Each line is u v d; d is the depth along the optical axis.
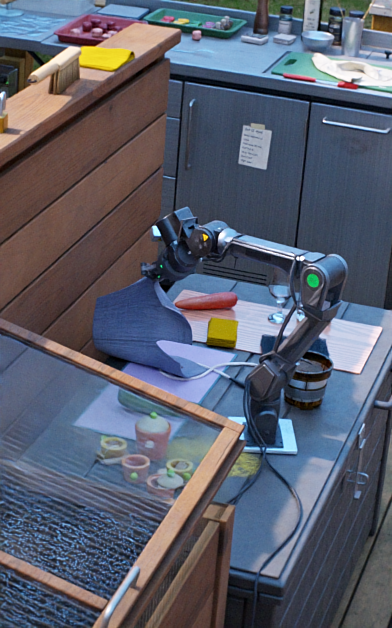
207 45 5.179
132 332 3.491
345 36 5.172
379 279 5.018
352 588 3.894
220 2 11.488
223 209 5.094
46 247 3.291
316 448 3.234
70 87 3.321
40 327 3.345
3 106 3.002
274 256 3.076
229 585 2.803
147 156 3.868
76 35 5.110
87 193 3.482
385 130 4.798
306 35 5.262
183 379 3.468
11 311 3.160
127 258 3.862
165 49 3.775
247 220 5.083
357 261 5.019
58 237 3.352
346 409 3.408
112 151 3.598
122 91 3.593
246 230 5.096
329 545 3.384
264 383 3.158
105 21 5.323
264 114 4.933
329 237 5.018
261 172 5.007
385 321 3.865
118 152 3.643
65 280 3.445
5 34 5.129
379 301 5.046
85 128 3.389
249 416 3.159
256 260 3.107
